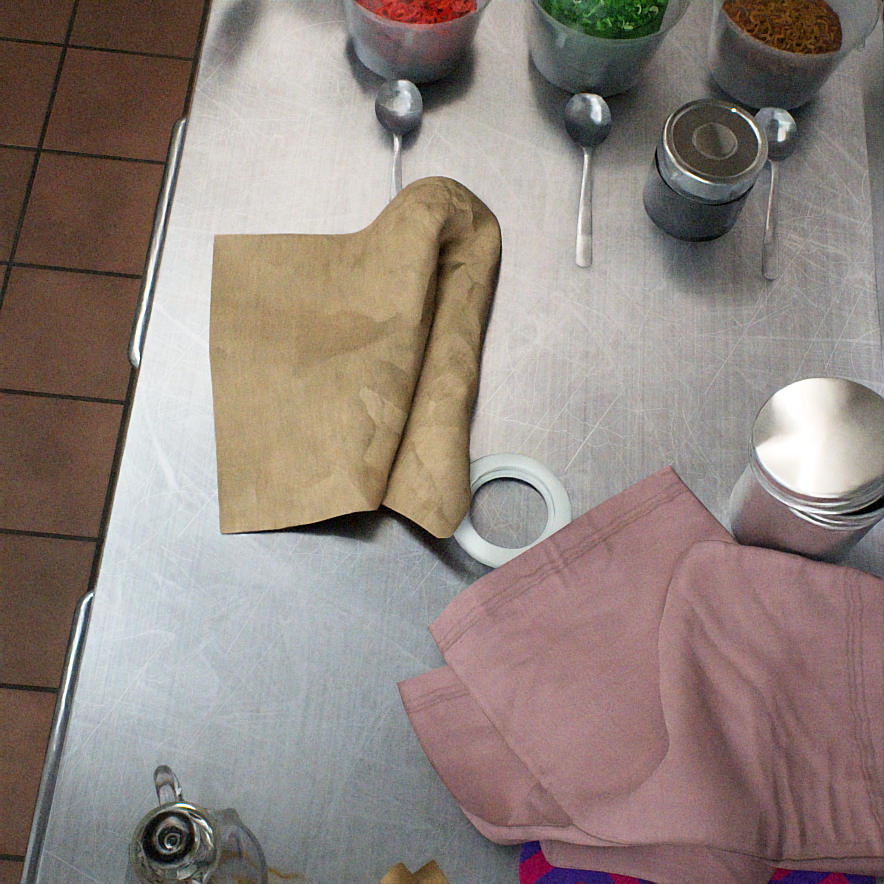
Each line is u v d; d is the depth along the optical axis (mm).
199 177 975
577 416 913
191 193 968
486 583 835
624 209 990
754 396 930
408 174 989
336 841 783
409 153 997
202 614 835
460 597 835
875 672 832
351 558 858
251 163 983
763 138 933
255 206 968
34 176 1993
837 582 830
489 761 803
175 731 803
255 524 861
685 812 743
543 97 1029
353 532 866
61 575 1734
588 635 839
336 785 797
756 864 781
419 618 844
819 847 781
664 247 978
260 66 1022
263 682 820
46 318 1892
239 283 936
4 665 1679
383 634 838
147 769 793
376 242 929
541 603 843
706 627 826
